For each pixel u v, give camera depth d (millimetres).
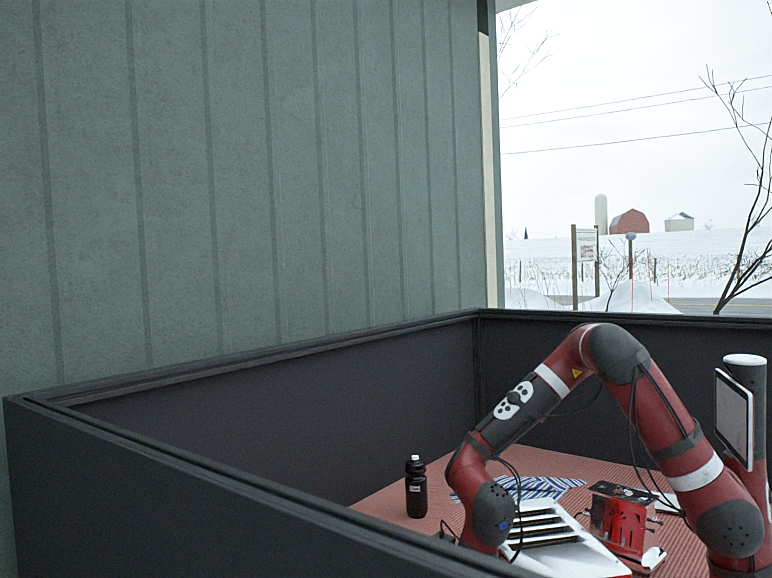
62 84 1364
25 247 1304
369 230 2241
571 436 2369
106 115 1448
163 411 1438
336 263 2109
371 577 514
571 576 1107
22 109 1296
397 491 2083
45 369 1338
